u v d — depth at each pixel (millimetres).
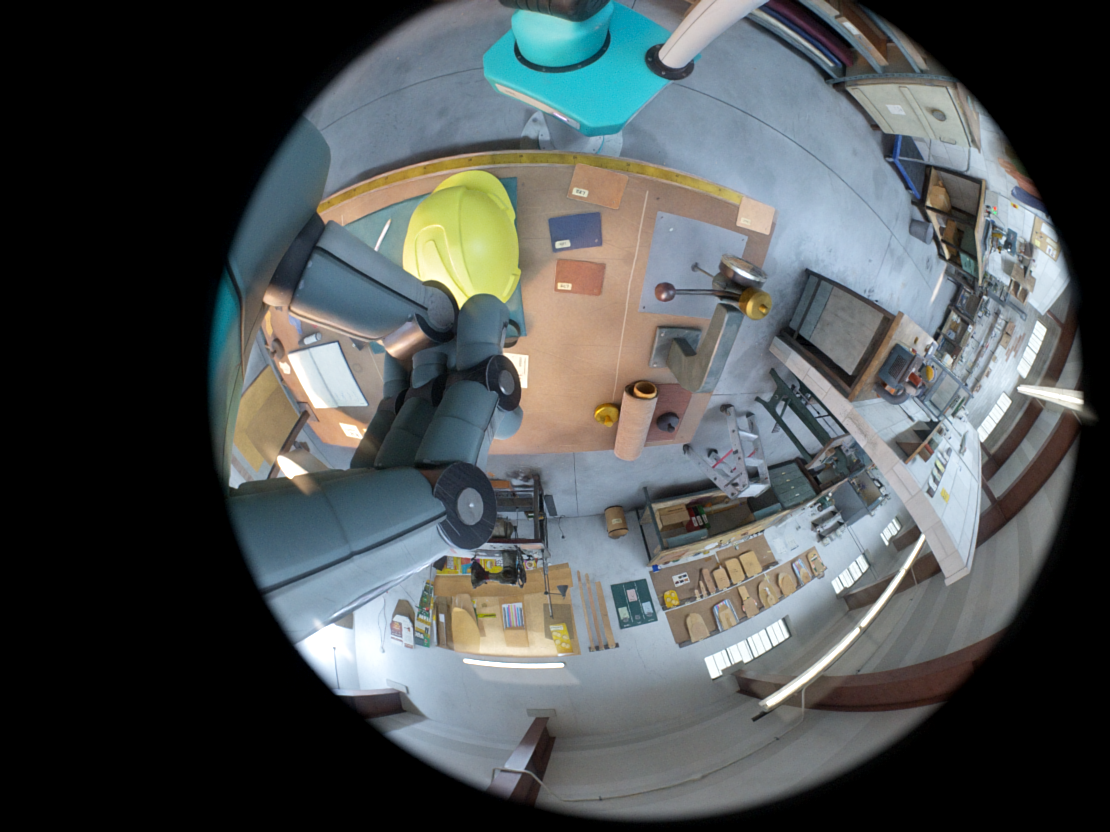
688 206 425
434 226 214
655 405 702
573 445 795
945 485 740
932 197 914
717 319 421
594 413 716
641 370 668
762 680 1107
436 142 533
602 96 222
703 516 3080
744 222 463
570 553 2685
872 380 1173
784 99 684
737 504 3531
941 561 448
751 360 1995
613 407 705
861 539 3134
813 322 1572
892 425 1160
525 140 685
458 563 2093
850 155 923
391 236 273
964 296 2315
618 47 152
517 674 1249
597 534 2982
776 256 1423
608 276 487
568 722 880
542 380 606
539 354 558
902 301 2089
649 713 1118
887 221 1319
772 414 2131
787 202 1174
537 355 558
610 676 1492
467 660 1131
